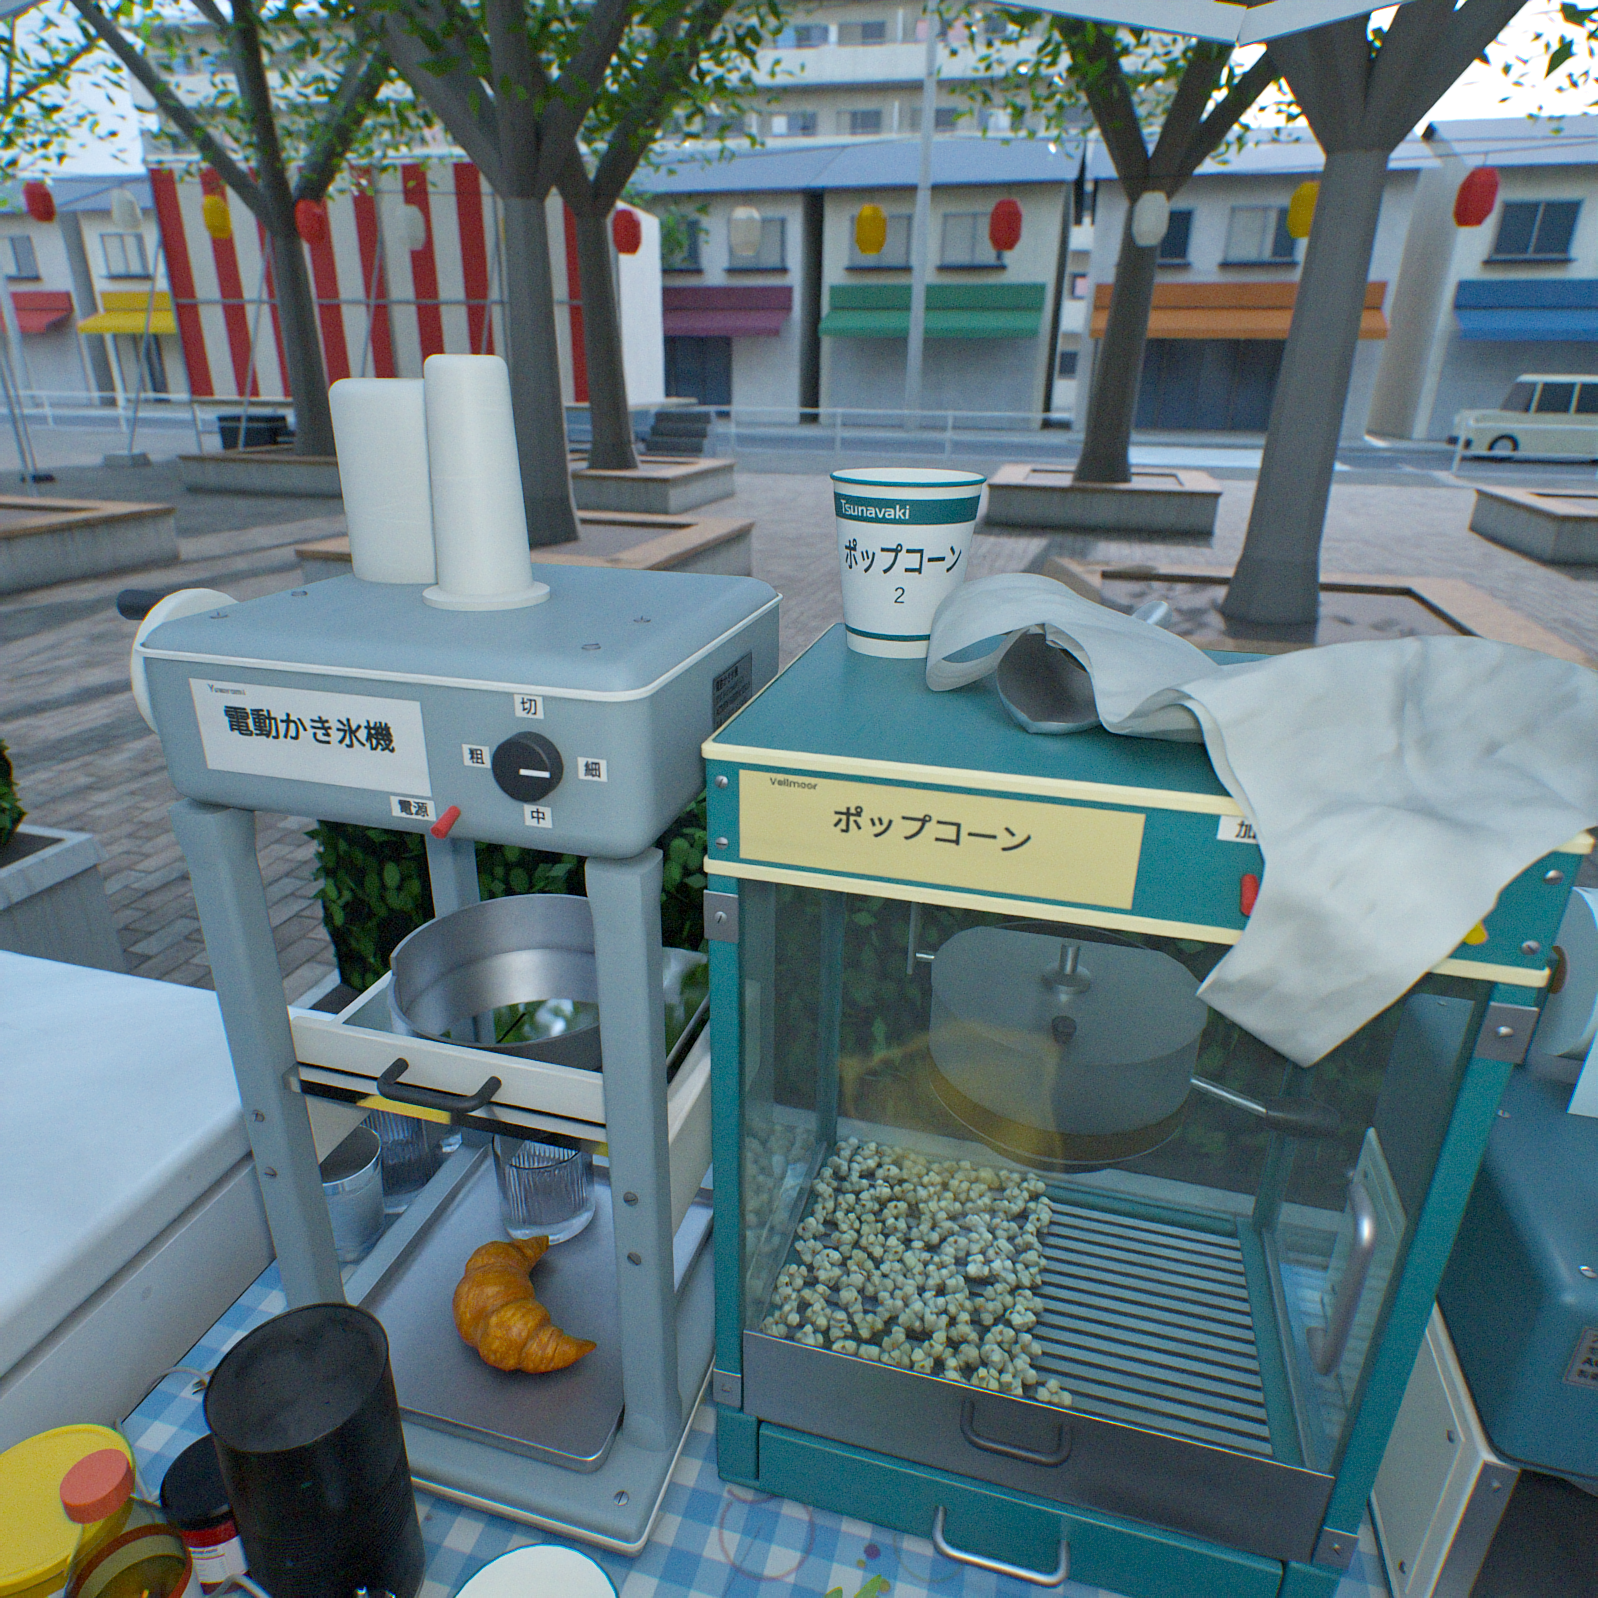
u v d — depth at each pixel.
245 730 0.605
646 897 0.582
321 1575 0.628
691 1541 0.734
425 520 0.709
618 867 0.581
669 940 1.513
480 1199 0.969
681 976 0.853
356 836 1.607
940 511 0.666
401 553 0.714
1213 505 10.206
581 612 0.647
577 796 0.561
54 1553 0.633
